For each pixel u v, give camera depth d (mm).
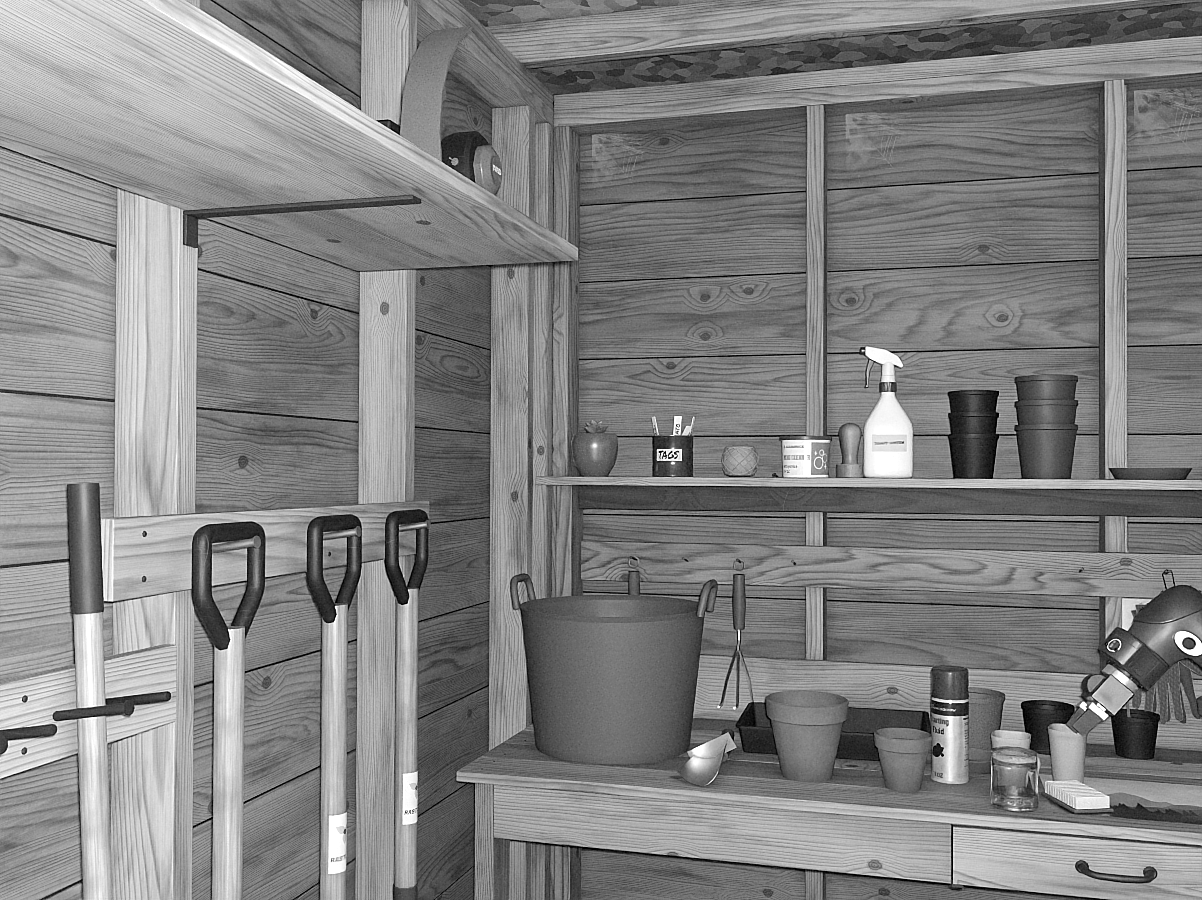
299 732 1783
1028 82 2404
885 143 2571
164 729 1352
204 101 959
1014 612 2481
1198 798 1938
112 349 1376
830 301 2600
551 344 2683
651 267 2718
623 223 2739
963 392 2306
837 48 2635
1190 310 2393
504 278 2546
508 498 2536
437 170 1200
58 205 1291
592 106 2672
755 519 2641
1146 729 2197
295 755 1772
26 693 1104
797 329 2620
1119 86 2355
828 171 2606
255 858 1667
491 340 2553
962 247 2522
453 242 1549
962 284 2521
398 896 1800
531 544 2550
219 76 898
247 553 1412
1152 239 2415
